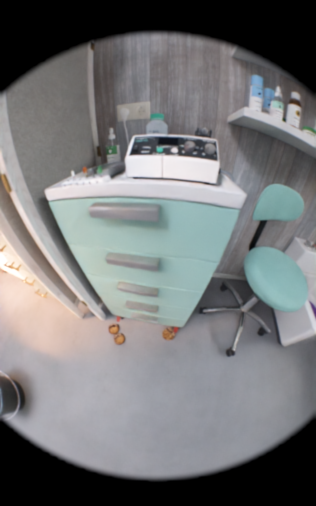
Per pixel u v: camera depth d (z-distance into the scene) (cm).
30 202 26.1
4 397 19.9
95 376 55.3
